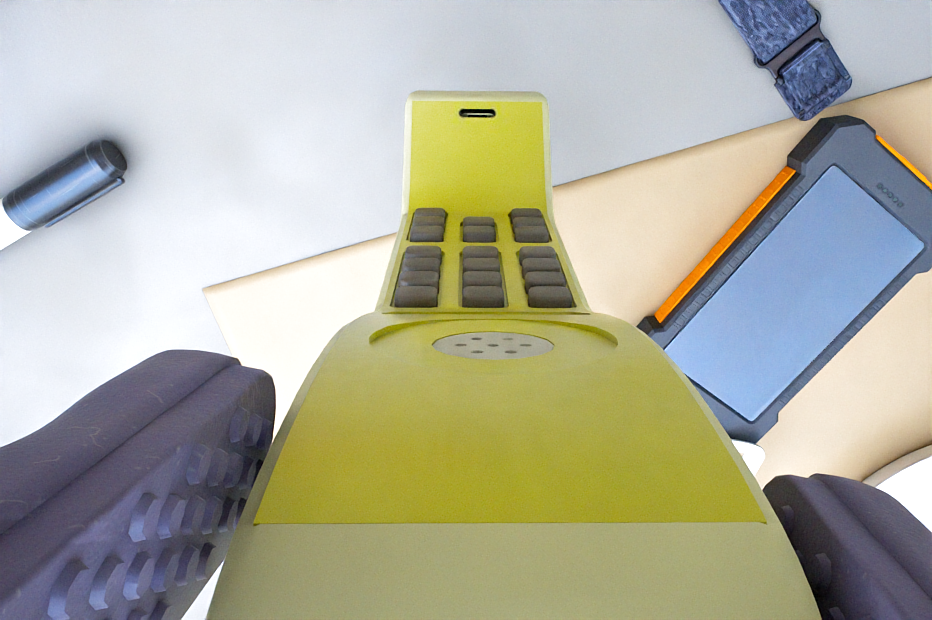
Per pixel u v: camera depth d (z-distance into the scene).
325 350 0.096
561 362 0.092
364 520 0.060
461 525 0.060
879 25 0.324
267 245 0.348
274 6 0.310
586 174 0.342
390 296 0.159
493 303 0.154
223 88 0.321
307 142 0.331
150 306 0.356
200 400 0.062
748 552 0.058
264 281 0.354
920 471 0.391
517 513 0.061
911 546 0.059
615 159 0.340
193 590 0.063
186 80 0.320
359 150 0.334
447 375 0.085
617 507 0.062
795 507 0.069
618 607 0.054
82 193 0.320
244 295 0.356
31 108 0.321
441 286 0.168
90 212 0.339
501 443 0.071
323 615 0.053
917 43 0.327
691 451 0.070
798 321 0.355
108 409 0.056
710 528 0.060
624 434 0.072
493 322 0.115
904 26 0.324
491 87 0.326
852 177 0.330
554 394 0.081
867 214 0.337
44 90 0.318
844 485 0.069
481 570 0.056
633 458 0.068
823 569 0.060
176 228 0.343
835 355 0.382
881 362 0.385
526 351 0.098
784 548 0.059
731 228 0.352
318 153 0.333
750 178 0.346
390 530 0.059
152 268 0.349
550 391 0.081
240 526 0.061
